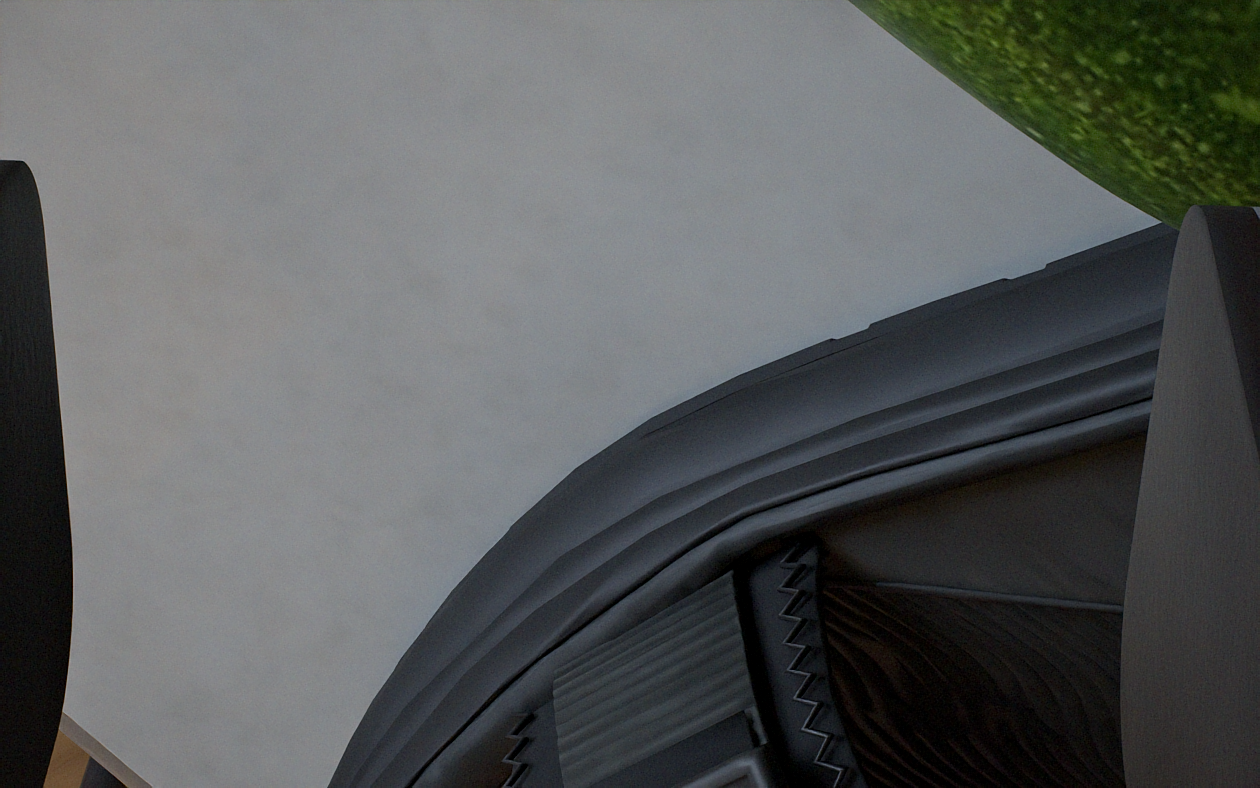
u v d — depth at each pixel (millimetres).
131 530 373
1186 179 264
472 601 353
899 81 318
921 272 332
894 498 315
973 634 331
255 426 360
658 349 344
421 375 352
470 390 352
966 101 319
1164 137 261
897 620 331
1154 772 105
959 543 323
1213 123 258
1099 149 266
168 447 364
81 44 331
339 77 329
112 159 340
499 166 332
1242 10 252
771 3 315
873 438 320
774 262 334
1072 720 336
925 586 327
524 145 330
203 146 337
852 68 318
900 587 328
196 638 382
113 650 386
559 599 339
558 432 354
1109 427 304
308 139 334
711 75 321
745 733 312
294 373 354
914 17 261
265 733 390
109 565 377
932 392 320
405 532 366
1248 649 89
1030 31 256
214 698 388
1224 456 94
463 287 343
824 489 319
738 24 317
